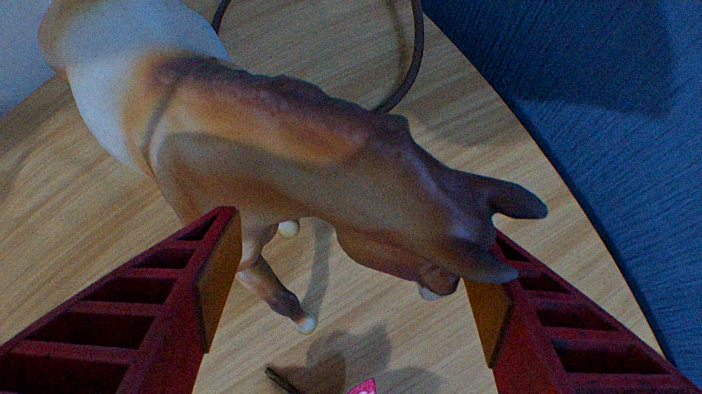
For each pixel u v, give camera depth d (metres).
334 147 0.069
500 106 0.230
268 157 0.075
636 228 0.278
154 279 0.070
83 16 0.096
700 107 0.168
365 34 0.232
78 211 0.218
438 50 0.232
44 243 0.216
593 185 0.297
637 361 0.065
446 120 0.228
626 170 0.253
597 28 0.196
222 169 0.088
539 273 0.082
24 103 0.222
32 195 0.218
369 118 0.067
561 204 0.227
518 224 0.225
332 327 0.218
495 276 0.069
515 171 0.227
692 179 0.203
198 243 0.080
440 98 0.229
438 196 0.069
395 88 0.229
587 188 0.305
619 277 0.225
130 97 0.101
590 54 0.215
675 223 0.237
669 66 0.170
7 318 0.212
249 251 0.122
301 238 0.220
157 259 0.077
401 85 0.220
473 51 0.317
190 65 0.088
